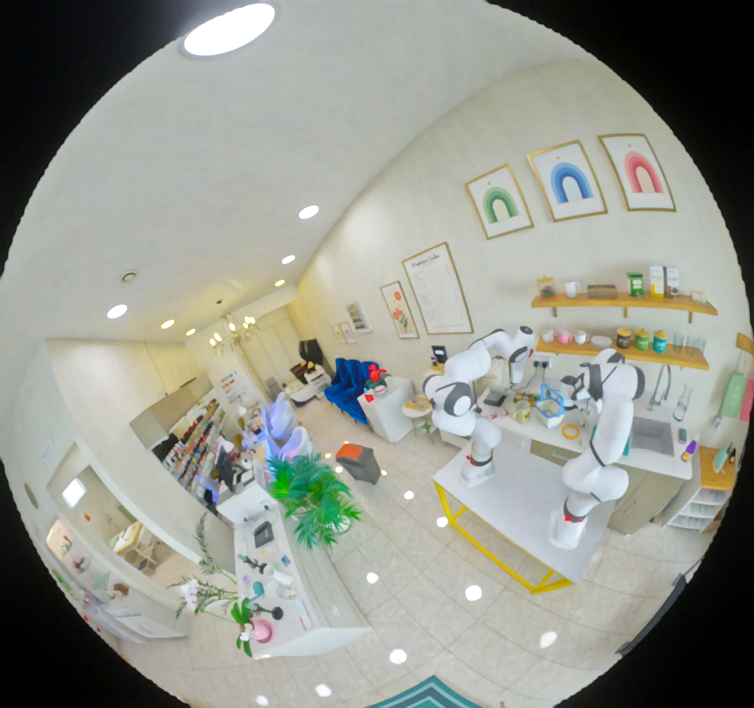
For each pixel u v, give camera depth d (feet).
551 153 1.191
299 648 1.215
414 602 2.691
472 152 2.191
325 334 14.711
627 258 1.196
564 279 2.420
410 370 8.357
